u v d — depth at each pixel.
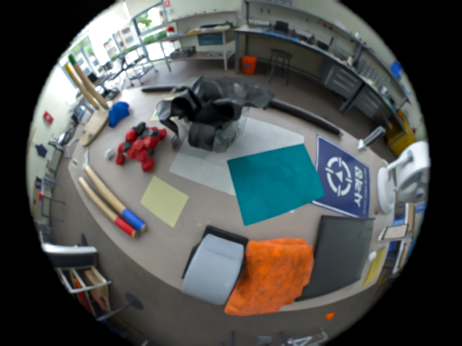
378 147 1.102
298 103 1.328
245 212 0.250
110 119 0.329
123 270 0.690
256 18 0.855
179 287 0.186
